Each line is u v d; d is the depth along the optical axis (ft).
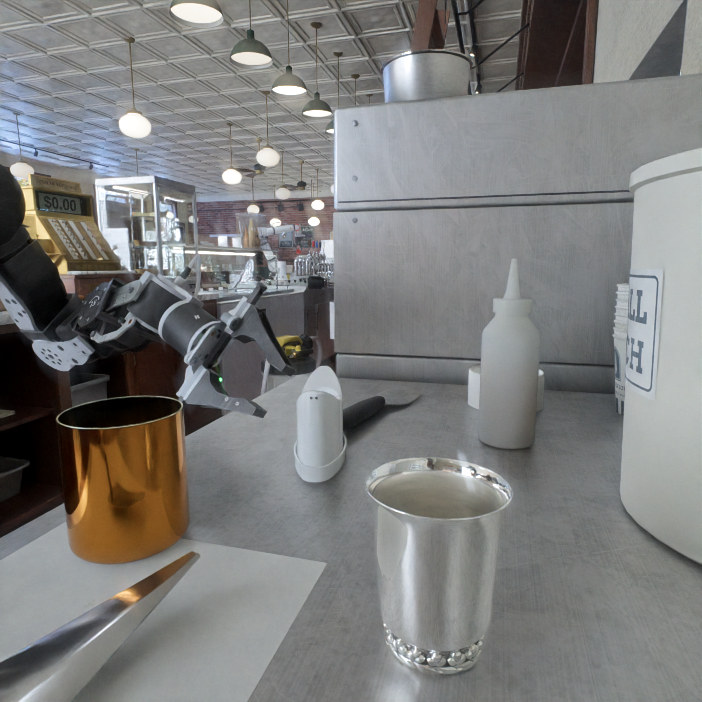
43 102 25.859
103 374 8.323
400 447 1.792
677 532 1.116
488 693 0.763
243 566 1.085
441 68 3.236
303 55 20.195
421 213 2.798
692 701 0.748
